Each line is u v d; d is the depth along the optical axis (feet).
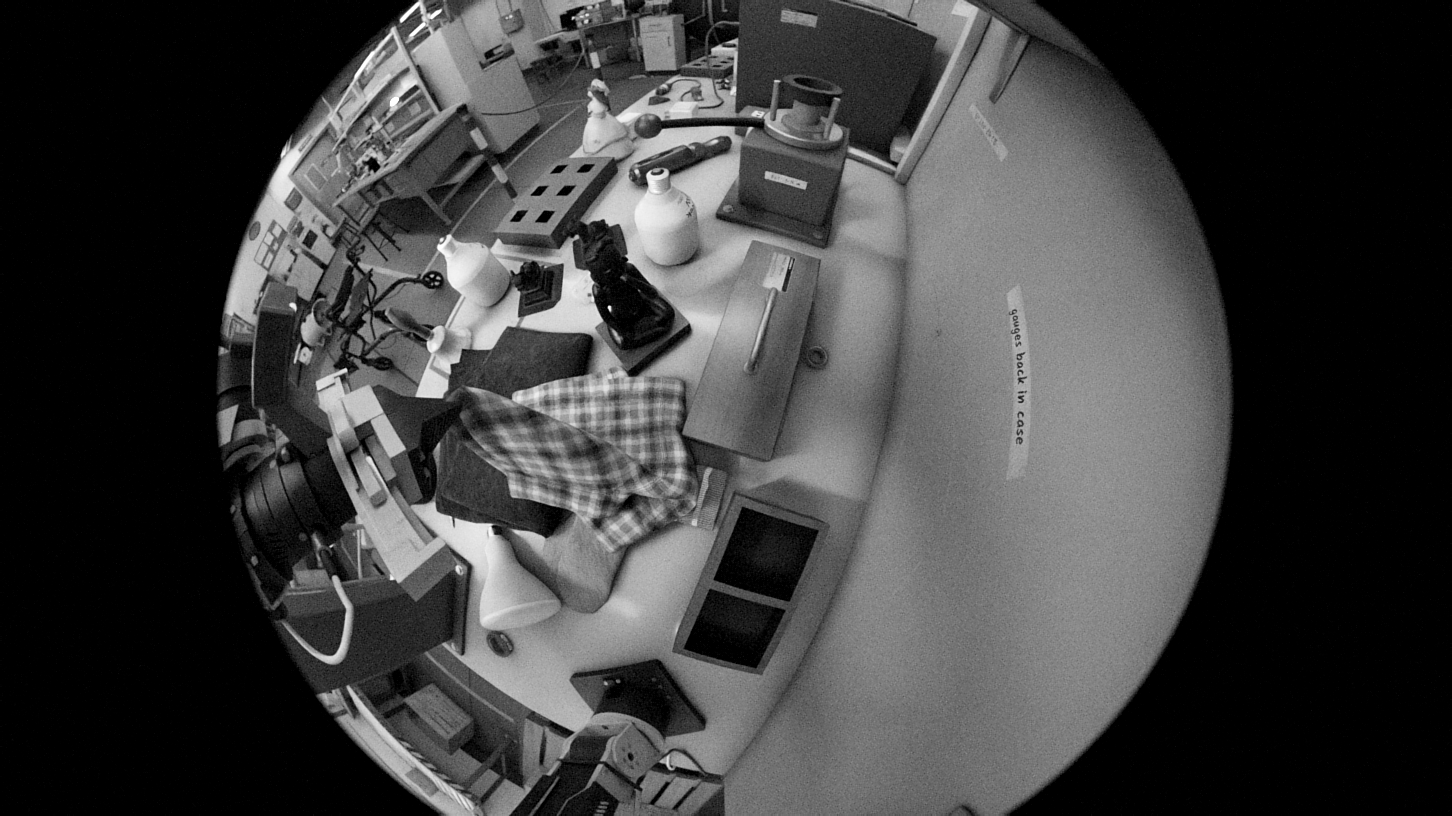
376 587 0.484
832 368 1.253
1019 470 0.439
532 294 1.262
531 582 0.872
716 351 1.096
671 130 1.679
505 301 1.317
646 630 0.987
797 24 0.862
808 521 0.955
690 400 1.211
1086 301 0.299
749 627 0.968
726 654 0.875
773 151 1.027
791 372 1.083
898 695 0.419
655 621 0.999
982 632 0.335
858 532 1.077
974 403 0.667
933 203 1.125
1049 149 0.298
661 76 6.565
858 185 1.557
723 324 1.122
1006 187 0.549
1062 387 0.364
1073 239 0.313
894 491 0.945
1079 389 0.316
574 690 0.876
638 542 1.078
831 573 1.057
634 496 1.040
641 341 1.143
